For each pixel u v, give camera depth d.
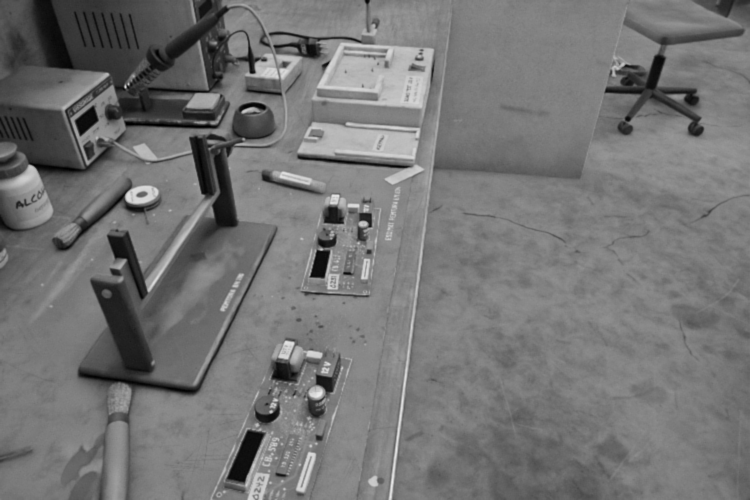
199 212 0.638
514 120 2.282
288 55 1.164
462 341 1.736
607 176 2.420
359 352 0.585
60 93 0.807
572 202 2.278
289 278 0.667
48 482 0.479
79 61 1.015
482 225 2.163
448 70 2.193
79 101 0.800
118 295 0.487
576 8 1.996
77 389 0.549
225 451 0.502
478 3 2.029
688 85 3.092
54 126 0.793
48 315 0.621
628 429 1.512
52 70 0.865
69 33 0.985
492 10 2.037
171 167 0.844
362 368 0.570
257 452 0.488
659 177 2.416
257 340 0.597
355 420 0.526
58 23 1.035
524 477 1.410
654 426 1.520
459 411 1.551
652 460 1.446
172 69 1.007
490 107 2.262
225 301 0.623
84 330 0.605
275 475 0.482
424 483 1.397
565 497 1.373
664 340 1.743
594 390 1.605
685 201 2.287
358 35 1.248
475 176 2.414
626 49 3.465
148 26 0.963
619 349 1.716
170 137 0.914
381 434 0.517
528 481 1.403
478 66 2.168
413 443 1.478
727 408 1.563
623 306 1.850
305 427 0.514
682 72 3.218
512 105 2.245
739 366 1.670
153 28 0.964
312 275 0.654
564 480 1.405
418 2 1.416
